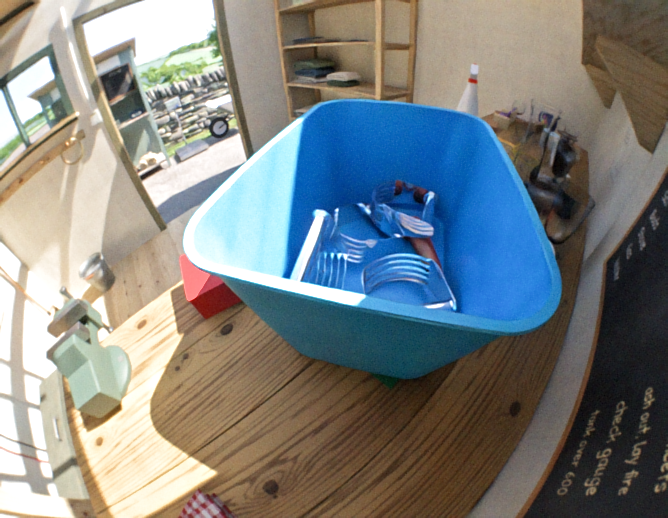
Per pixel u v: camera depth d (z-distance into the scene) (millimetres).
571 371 240
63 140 931
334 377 324
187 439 253
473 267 298
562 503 85
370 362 268
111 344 341
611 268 259
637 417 78
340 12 1495
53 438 473
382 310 132
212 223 213
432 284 383
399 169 486
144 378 307
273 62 1814
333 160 478
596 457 92
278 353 349
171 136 3439
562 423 181
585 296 334
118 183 1448
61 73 666
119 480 184
